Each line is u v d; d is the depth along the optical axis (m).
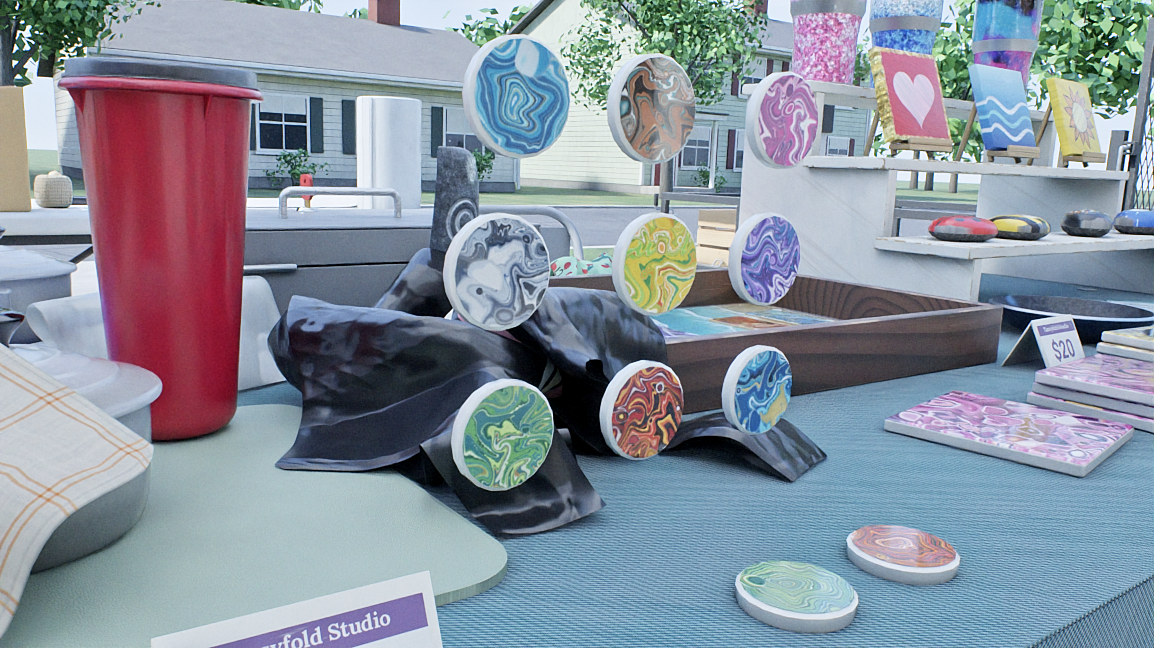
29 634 0.250
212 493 0.359
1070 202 1.250
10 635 0.250
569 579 0.305
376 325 0.434
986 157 1.343
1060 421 0.500
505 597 0.291
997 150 1.042
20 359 0.286
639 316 0.487
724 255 4.213
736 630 0.275
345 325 0.442
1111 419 0.528
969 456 0.457
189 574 0.289
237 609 0.268
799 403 0.549
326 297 0.658
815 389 0.575
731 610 0.287
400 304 0.510
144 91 0.374
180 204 0.390
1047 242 0.915
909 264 0.876
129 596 0.274
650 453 0.351
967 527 0.363
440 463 0.345
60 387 0.284
